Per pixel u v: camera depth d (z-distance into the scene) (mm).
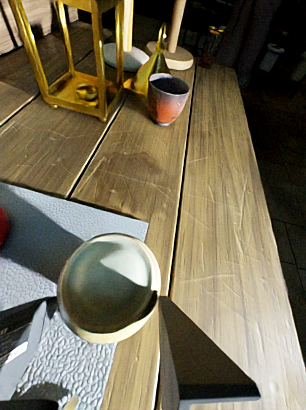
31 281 162
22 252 173
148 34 3405
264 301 197
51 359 137
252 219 259
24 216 193
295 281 1153
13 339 87
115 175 254
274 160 1875
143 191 248
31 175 227
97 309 105
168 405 57
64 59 415
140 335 159
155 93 283
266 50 2910
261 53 2789
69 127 291
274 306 196
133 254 125
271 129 2257
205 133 359
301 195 1644
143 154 290
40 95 322
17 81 332
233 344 169
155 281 132
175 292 184
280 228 1375
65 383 131
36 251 176
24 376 129
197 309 180
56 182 229
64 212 204
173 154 304
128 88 377
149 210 233
